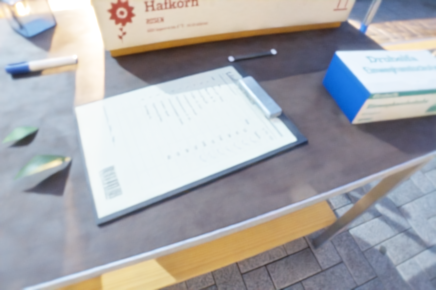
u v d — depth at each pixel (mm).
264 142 375
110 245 274
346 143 390
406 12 2850
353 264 1019
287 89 464
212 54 522
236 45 551
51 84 438
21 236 271
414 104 411
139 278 749
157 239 282
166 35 499
